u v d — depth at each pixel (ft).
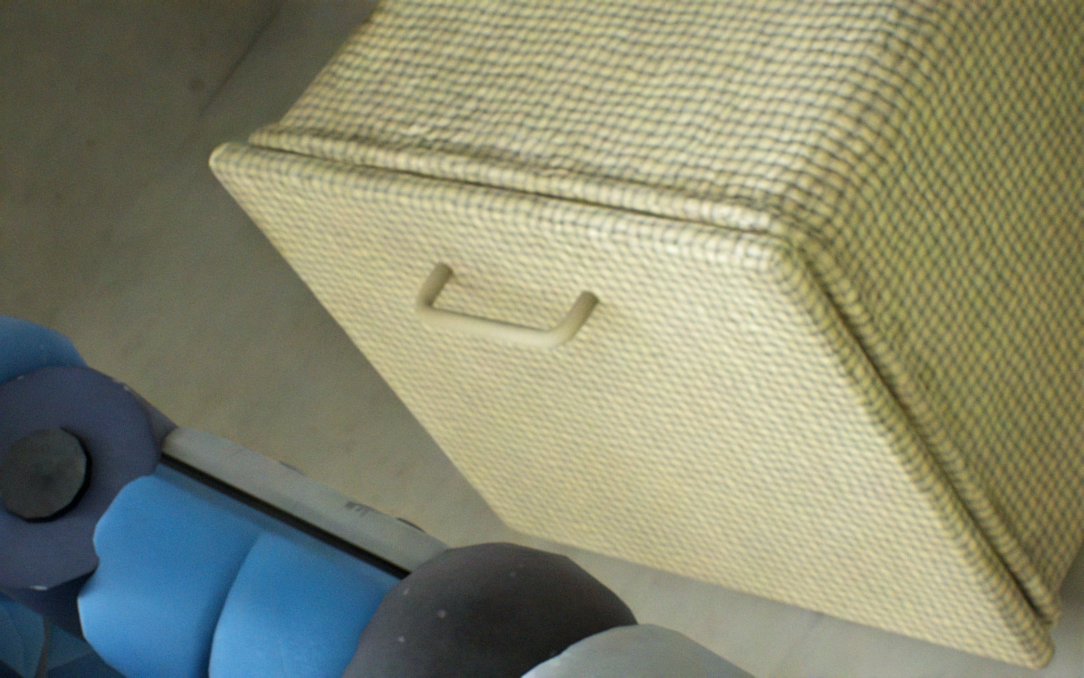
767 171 4.823
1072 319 5.314
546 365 5.418
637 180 4.951
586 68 5.204
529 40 5.329
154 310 7.595
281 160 5.382
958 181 5.003
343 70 5.521
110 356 7.562
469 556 0.570
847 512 5.253
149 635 0.587
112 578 0.589
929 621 5.456
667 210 4.848
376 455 6.883
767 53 5.014
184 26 7.936
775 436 5.152
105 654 0.600
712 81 5.030
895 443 4.954
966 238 5.041
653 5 5.236
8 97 7.568
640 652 0.548
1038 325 5.237
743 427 5.190
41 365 0.624
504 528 6.550
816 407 4.974
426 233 5.222
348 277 5.566
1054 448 5.325
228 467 0.593
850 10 4.991
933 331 5.006
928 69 4.912
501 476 5.988
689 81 5.057
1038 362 5.252
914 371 4.945
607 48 5.215
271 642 0.572
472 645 0.555
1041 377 5.265
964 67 4.974
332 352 7.177
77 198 7.772
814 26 5.005
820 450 5.103
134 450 0.597
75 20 7.679
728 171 4.864
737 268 4.714
